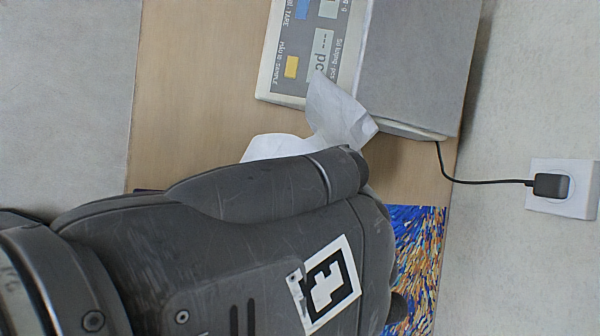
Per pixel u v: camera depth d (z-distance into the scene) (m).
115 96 1.197
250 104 0.524
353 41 0.495
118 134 1.210
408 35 0.503
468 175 0.689
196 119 0.494
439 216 0.697
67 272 0.067
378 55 0.485
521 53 0.614
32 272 0.065
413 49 0.508
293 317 0.099
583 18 0.531
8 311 0.059
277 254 0.097
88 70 1.160
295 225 0.103
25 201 1.119
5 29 1.065
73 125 1.155
